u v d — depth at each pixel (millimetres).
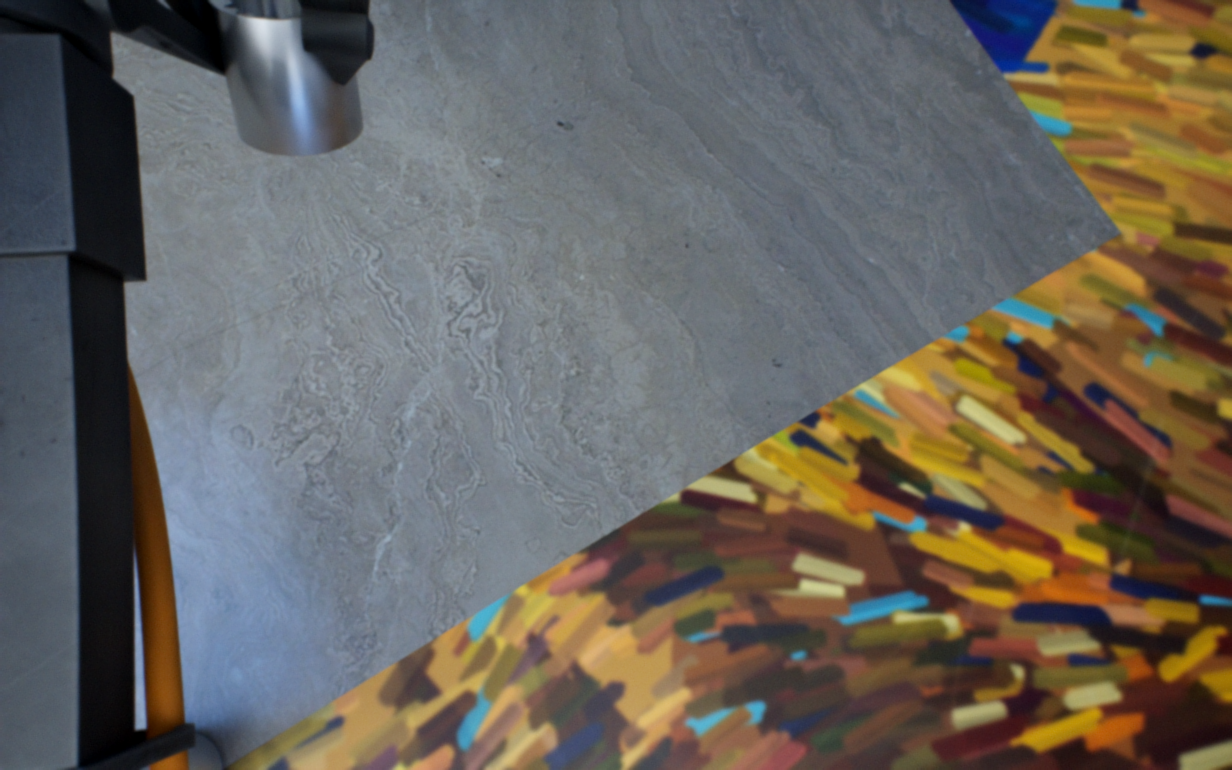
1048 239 603
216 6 386
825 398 583
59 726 173
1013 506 572
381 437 578
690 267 599
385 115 619
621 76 625
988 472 576
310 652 554
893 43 629
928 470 576
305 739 546
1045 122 619
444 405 582
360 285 597
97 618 180
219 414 581
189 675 552
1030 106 621
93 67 189
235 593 560
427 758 544
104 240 186
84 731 175
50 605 174
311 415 581
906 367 588
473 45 628
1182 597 562
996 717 549
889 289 597
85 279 184
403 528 567
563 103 621
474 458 576
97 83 190
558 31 631
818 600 561
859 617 559
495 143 615
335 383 585
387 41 629
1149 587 563
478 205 607
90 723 177
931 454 578
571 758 544
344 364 587
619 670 553
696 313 594
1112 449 579
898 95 622
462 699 550
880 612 560
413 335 591
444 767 543
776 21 632
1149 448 579
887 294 596
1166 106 620
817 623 558
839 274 599
